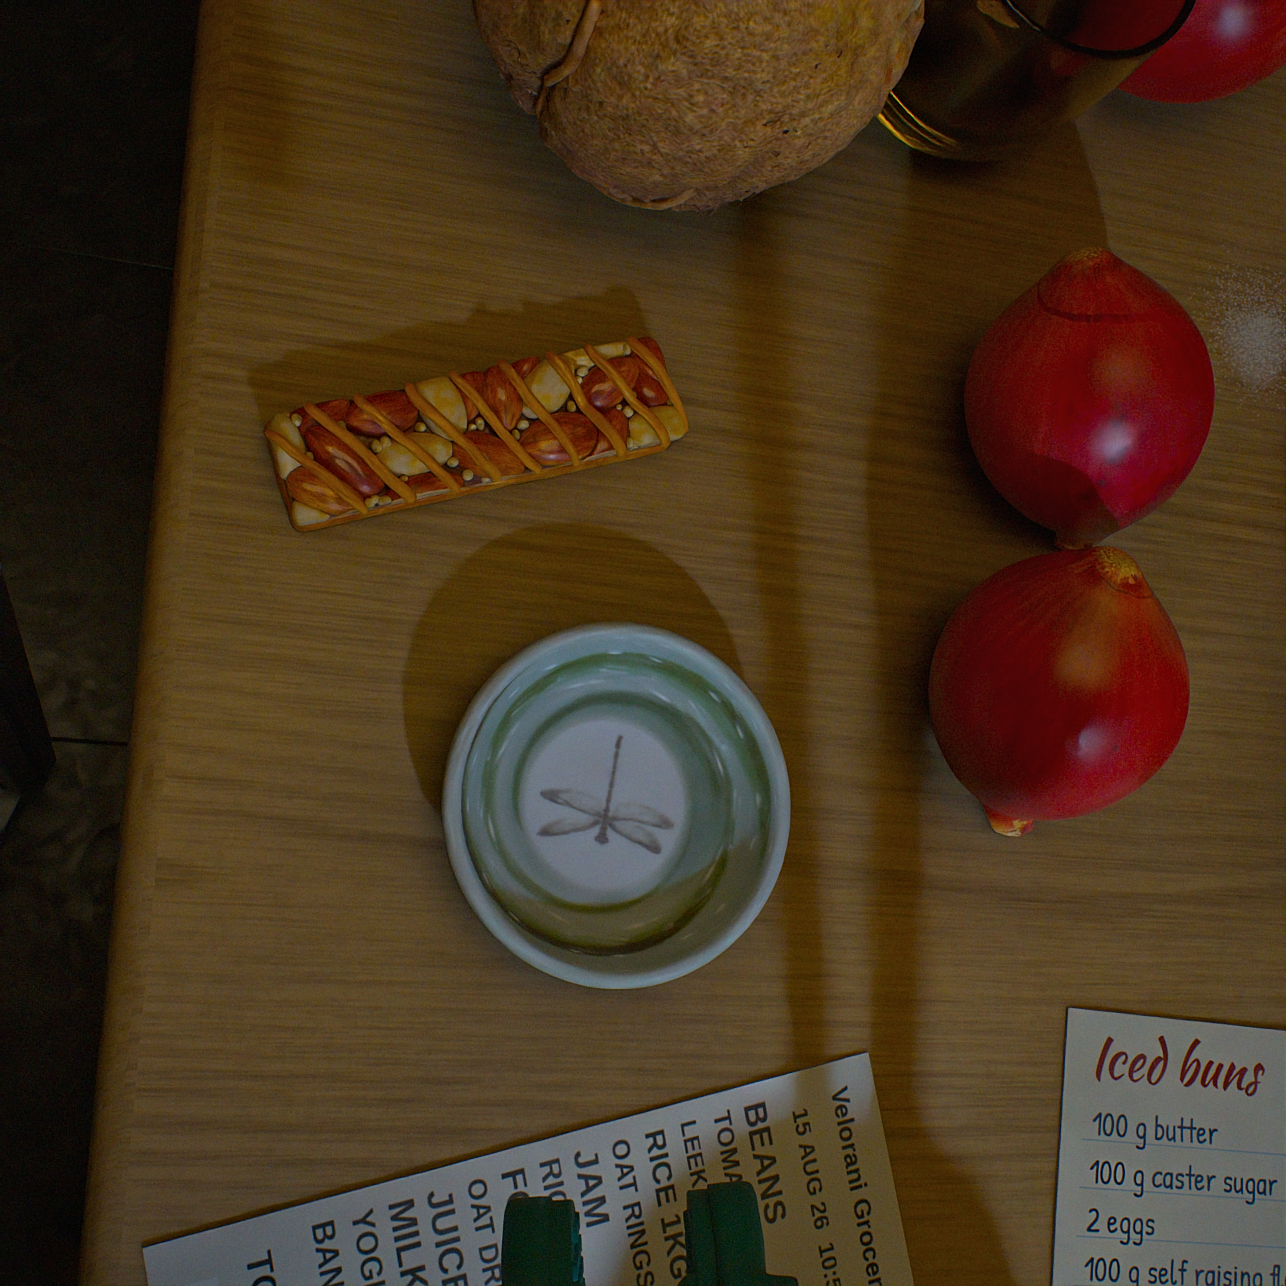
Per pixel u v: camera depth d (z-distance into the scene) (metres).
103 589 1.274
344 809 0.414
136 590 1.283
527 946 0.401
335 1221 0.398
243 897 0.402
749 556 0.462
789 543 0.467
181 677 0.405
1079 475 0.442
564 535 0.444
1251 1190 0.487
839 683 0.466
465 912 0.420
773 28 0.373
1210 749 0.507
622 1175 0.423
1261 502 0.527
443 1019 0.415
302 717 0.413
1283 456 0.533
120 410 1.298
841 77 0.388
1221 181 0.540
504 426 0.431
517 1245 0.235
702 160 0.396
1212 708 0.509
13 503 1.261
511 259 0.450
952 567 0.484
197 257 0.422
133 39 1.344
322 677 0.417
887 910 0.461
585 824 0.426
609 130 0.395
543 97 0.409
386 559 0.427
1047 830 0.483
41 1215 1.197
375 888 0.413
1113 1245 0.469
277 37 0.437
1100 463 0.438
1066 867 0.483
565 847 0.423
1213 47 0.481
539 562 0.441
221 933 0.399
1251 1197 0.487
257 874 0.404
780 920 0.450
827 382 0.479
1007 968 0.472
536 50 0.391
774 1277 0.225
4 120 1.300
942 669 0.438
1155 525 0.512
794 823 0.455
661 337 0.463
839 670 0.467
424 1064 0.411
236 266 0.424
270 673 0.412
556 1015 0.425
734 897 0.427
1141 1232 0.473
